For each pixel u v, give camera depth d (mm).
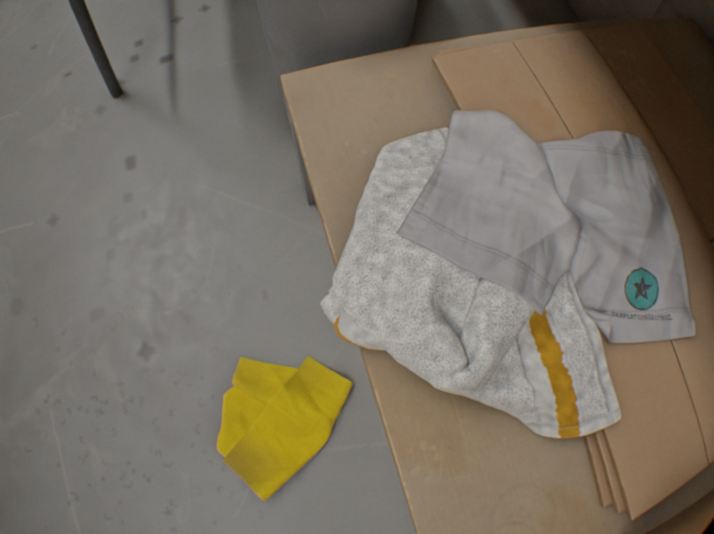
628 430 304
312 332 577
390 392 339
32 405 540
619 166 372
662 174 378
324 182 397
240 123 682
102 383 553
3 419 531
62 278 601
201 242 618
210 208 635
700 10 474
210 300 591
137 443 528
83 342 571
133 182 651
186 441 531
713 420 301
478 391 296
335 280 327
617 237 352
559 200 326
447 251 318
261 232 622
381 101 426
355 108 423
